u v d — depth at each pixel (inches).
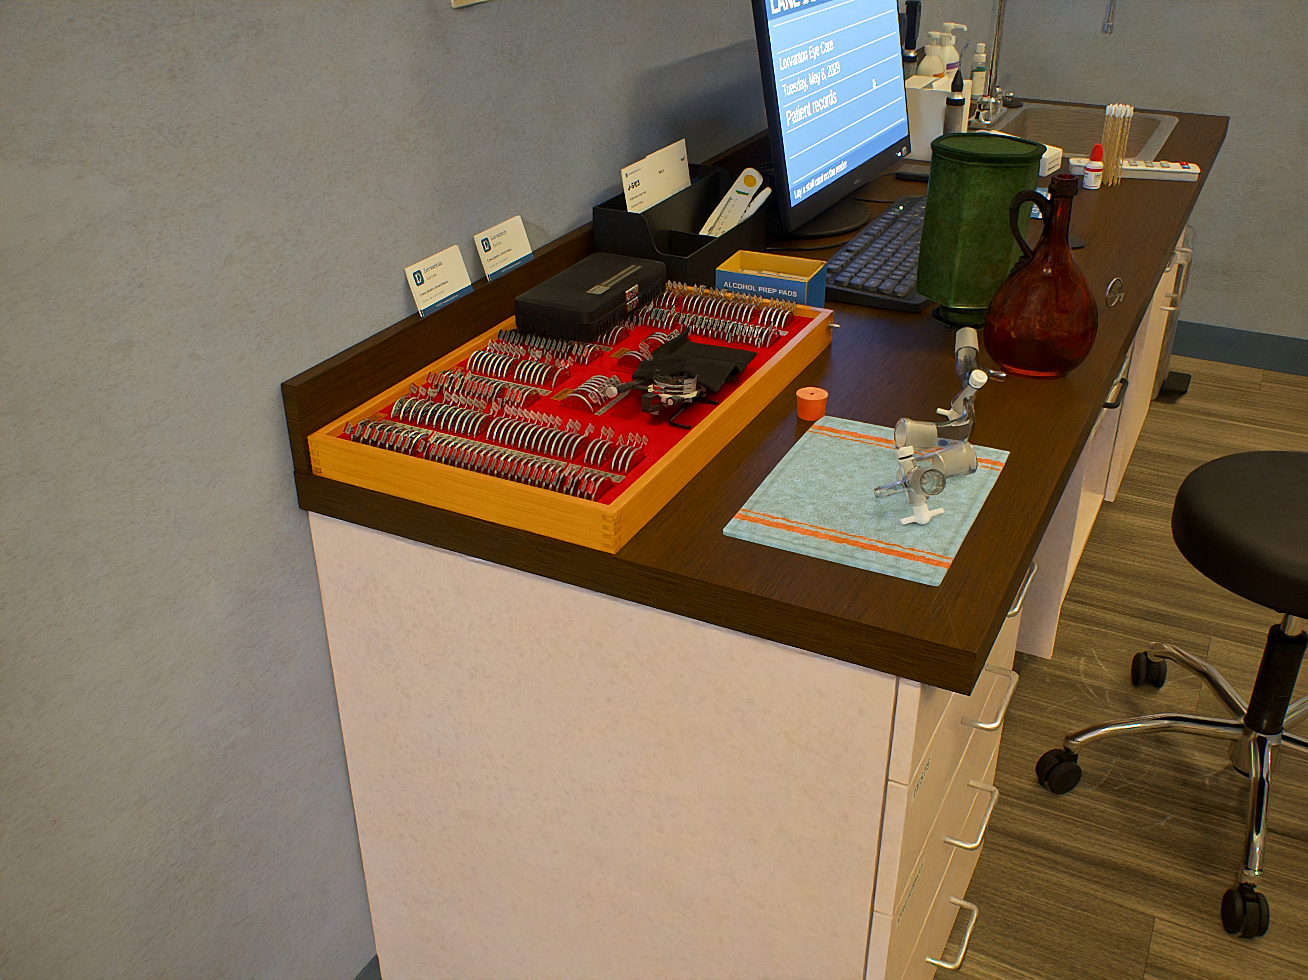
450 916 55.06
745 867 45.26
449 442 45.28
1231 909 64.47
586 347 51.91
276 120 41.91
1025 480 45.78
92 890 41.96
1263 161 122.81
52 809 39.65
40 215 34.69
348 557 47.71
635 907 49.05
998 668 50.57
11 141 33.43
